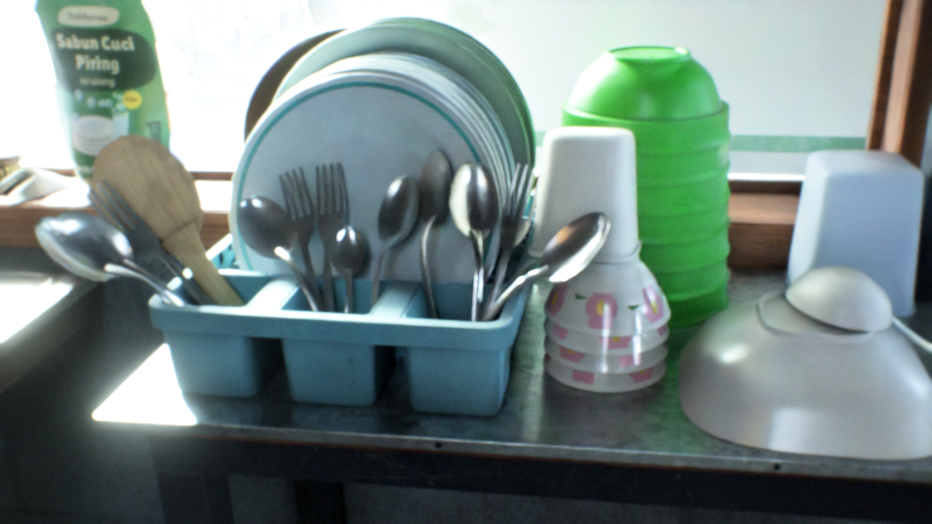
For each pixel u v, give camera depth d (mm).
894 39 891
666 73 722
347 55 790
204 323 645
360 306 698
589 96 742
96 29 941
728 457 594
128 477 1105
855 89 1246
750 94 1272
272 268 739
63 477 1120
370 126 722
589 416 644
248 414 656
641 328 659
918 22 837
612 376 672
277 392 685
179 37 8936
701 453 598
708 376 638
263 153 729
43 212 982
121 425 657
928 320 774
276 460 667
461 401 641
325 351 645
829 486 608
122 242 673
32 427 1099
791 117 1274
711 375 636
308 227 713
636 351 664
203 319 644
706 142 727
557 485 639
